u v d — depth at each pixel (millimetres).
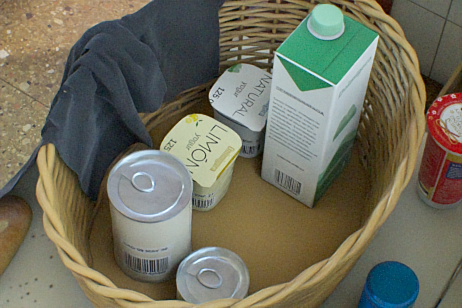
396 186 847
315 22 867
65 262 800
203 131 967
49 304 941
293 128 926
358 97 930
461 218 1012
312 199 990
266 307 804
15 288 949
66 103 882
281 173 991
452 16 1929
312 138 919
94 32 936
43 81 2040
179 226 889
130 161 898
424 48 2036
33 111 1997
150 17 948
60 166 891
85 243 957
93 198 973
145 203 874
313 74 854
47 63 2066
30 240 978
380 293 882
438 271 977
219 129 969
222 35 1026
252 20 1022
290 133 935
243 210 999
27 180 1017
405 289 885
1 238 935
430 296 961
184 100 1057
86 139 919
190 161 947
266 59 1118
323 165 948
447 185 977
